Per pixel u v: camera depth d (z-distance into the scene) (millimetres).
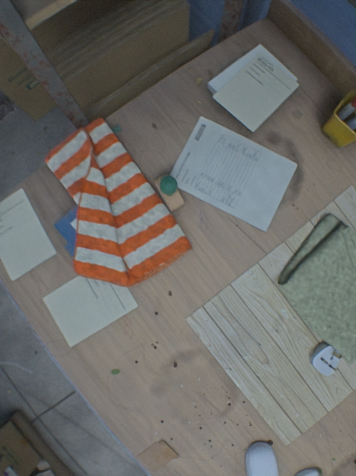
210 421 453
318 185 488
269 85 487
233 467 445
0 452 991
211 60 509
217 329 466
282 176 489
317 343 463
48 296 471
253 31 516
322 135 497
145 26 639
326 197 487
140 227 471
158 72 652
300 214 484
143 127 497
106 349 464
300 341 464
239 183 487
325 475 442
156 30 665
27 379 1321
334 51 449
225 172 489
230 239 480
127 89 632
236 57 510
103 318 467
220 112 500
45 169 491
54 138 1428
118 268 448
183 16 676
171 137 496
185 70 507
